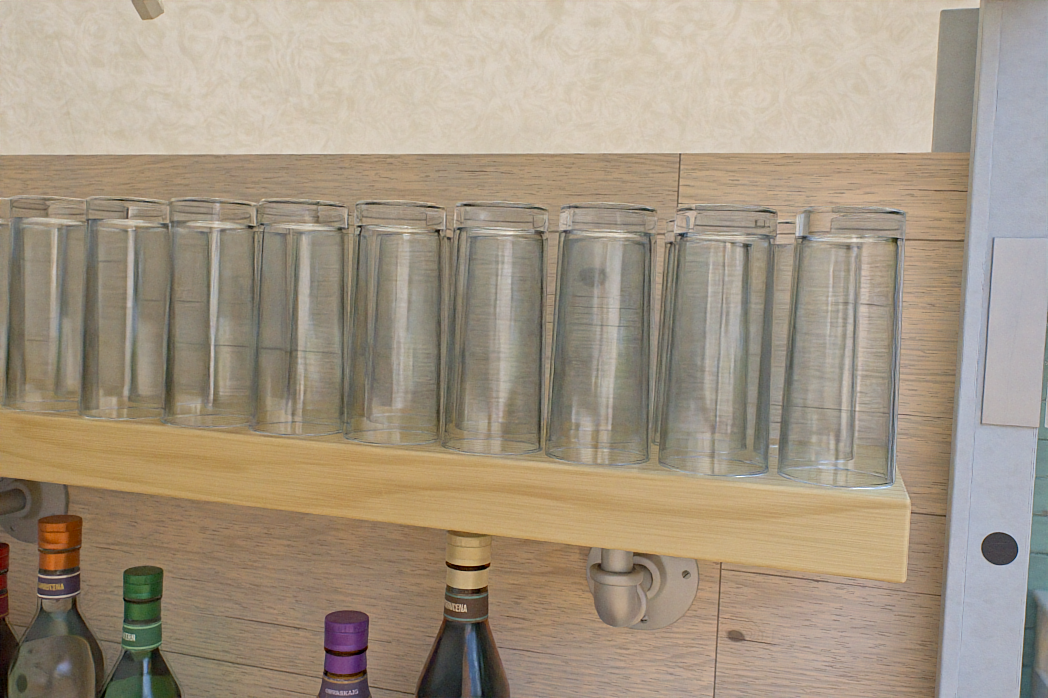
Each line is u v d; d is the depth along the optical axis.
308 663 0.845
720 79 0.750
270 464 0.620
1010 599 0.643
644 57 0.759
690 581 0.739
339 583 0.834
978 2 0.688
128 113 0.904
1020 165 0.631
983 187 0.626
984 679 0.649
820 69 0.729
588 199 0.757
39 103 0.926
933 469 0.691
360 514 0.602
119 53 0.877
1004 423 0.638
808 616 0.720
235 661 0.867
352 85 0.832
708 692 0.744
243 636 0.864
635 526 0.552
